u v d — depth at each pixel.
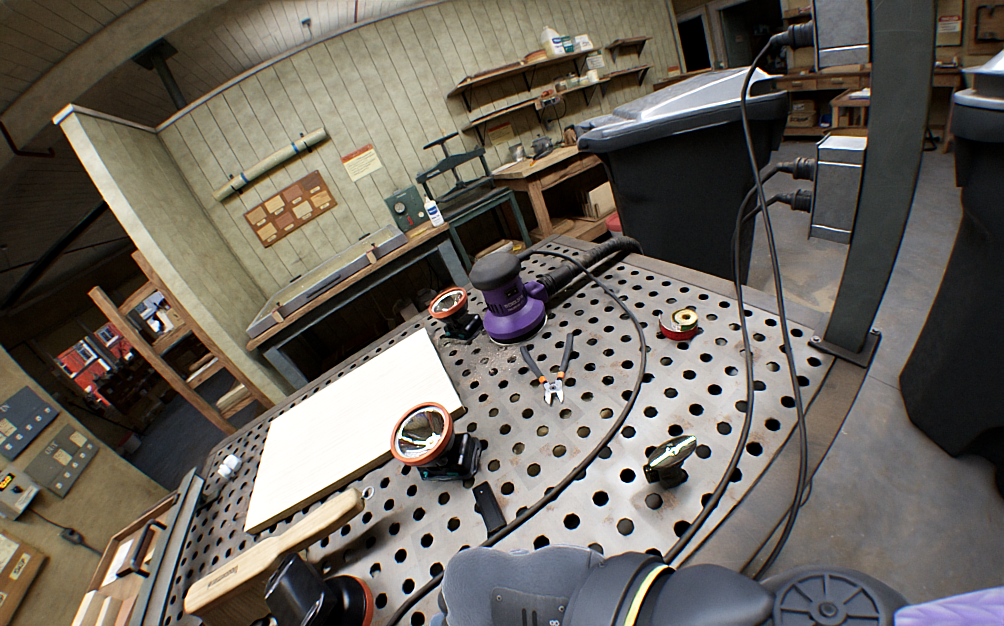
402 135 2.127
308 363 2.255
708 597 0.066
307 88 1.711
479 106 2.281
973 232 0.358
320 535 0.294
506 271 0.502
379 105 1.970
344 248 2.253
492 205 2.086
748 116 0.810
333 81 1.767
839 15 0.128
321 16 2.293
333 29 2.654
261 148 1.726
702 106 0.858
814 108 2.682
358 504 0.313
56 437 1.054
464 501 0.346
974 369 0.385
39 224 1.737
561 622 0.099
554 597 0.105
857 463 0.654
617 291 0.570
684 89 0.969
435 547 0.307
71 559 0.790
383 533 0.341
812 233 0.255
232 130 1.590
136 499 1.429
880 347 0.863
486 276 0.505
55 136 1.007
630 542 0.243
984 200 0.288
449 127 2.252
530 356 0.506
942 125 1.543
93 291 1.002
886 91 0.131
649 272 0.577
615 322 0.503
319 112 1.812
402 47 1.861
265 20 1.880
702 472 0.265
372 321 2.566
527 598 0.109
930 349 0.549
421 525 0.336
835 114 1.452
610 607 0.082
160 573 0.295
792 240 1.628
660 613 0.072
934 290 0.850
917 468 0.520
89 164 0.802
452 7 1.865
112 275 4.202
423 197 2.381
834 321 0.272
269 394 1.623
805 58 2.559
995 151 0.231
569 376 0.450
